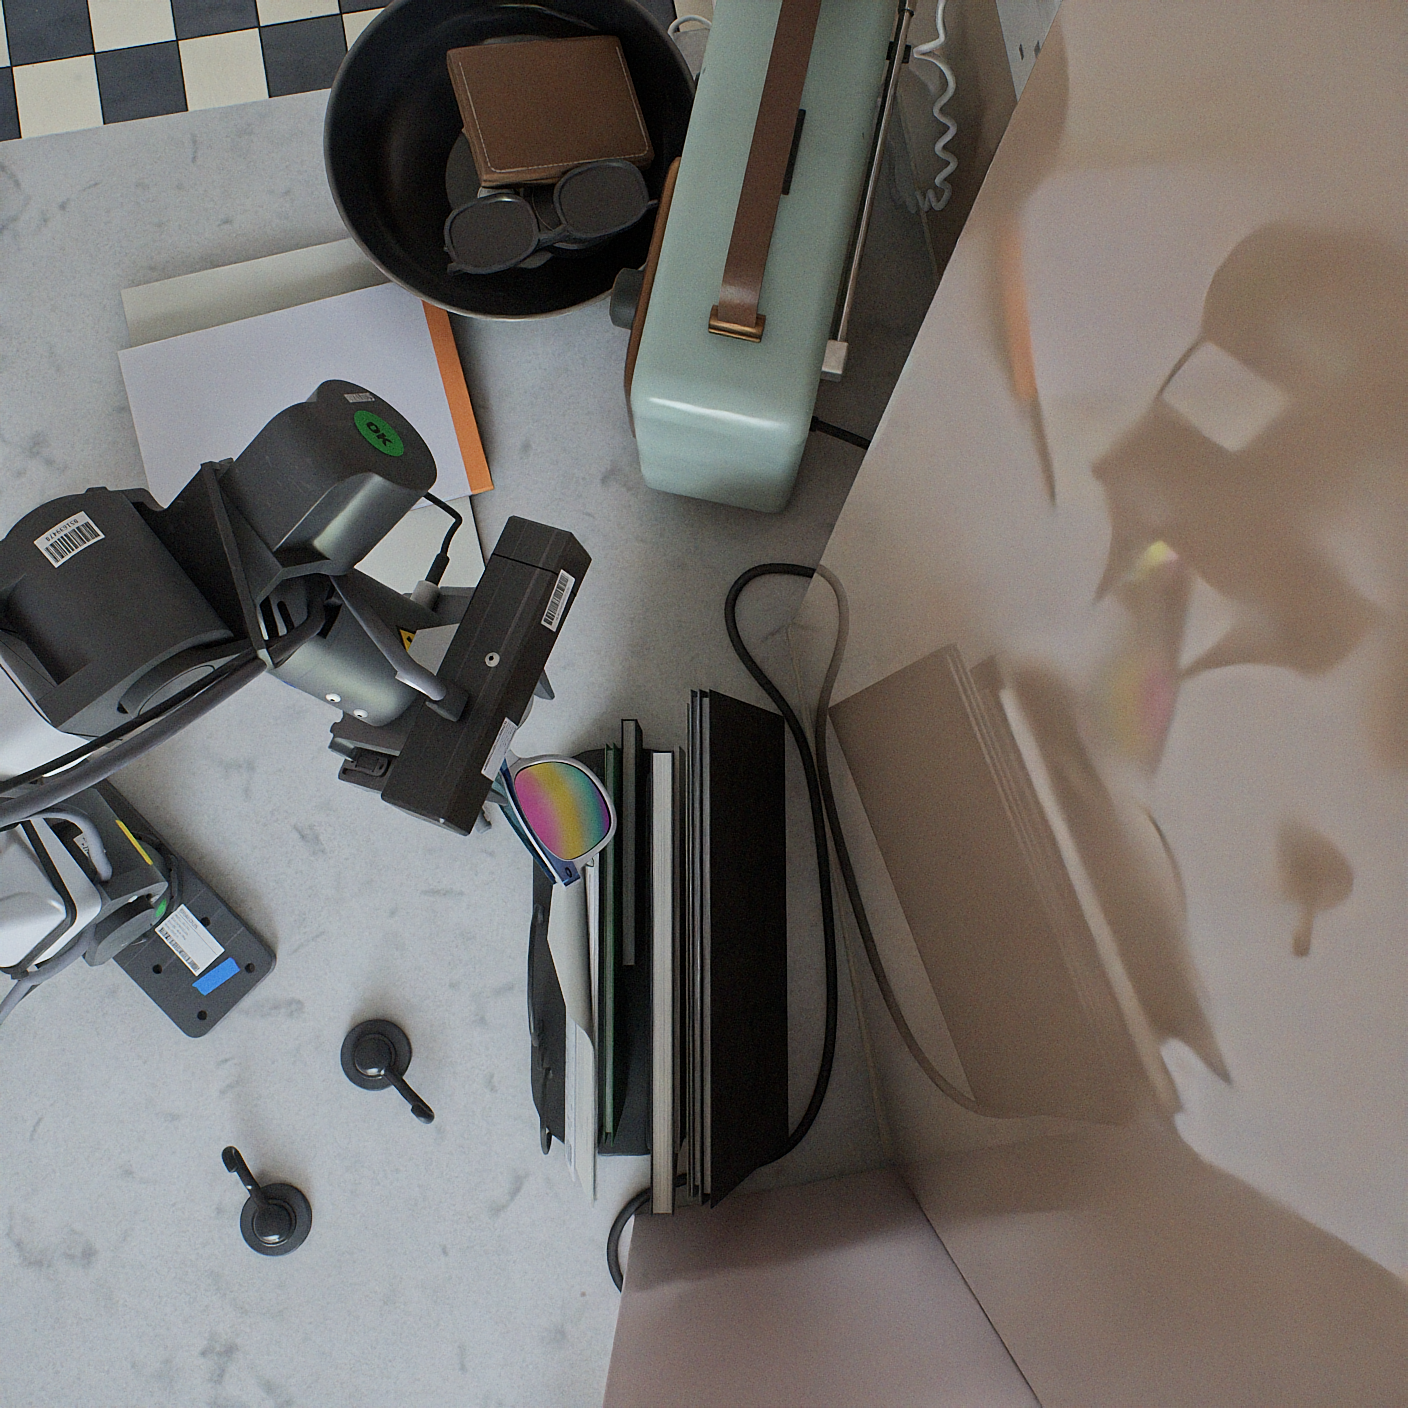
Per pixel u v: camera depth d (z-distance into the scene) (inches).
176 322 37.68
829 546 26.23
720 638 37.29
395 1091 35.85
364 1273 35.34
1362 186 6.18
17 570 20.15
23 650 21.52
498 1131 35.78
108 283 38.10
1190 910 10.06
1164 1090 11.45
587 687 37.08
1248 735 8.49
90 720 20.48
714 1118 29.49
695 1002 30.08
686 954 30.32
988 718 15.47
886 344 38.26
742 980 32.02
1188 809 9.74
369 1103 35.81
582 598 37.35
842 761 30.43
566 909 31.81
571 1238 35.52
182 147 38.56
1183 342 8.41
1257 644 8.13
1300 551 7.39
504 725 22.53
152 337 37.62
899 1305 25.70
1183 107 7.84
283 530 21.53
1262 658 8.09
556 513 37.59
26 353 37.84
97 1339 35.06
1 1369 34.95
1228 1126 10.08
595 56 36.64
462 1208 35.56
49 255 38.16
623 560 37.48
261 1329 35.15
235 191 38.44
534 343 38.10
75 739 20.70
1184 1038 10.71
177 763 36.69
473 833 36.61
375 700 24.70
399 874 36.46
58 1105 35.68
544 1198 35.62
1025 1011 16.26
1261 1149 9.50
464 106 35.46
